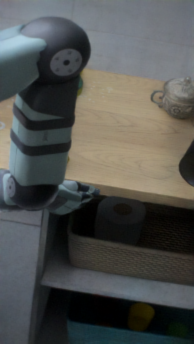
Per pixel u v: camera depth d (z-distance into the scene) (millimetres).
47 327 2042
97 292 1713
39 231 1557
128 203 1801
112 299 2142
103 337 1927
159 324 2092
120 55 1692
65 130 954
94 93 1649
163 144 1532
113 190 1419
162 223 1897
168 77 1717
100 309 2082
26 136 942
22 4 1628
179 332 2044
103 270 1740
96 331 1907
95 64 1719
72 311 1998
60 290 2156
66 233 1840
